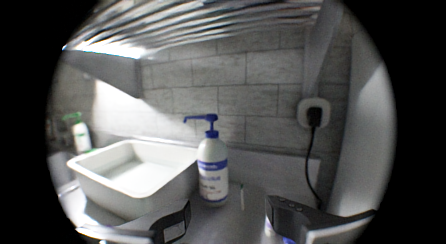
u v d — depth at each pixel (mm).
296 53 418
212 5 281
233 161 552
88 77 795
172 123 645
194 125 605
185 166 427
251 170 533
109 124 826
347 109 372
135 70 644
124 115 755
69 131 923
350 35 351
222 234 353
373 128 243
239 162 544
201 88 556
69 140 931
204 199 447
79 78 868
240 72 491
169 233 99
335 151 435
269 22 354
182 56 556
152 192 313
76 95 924
